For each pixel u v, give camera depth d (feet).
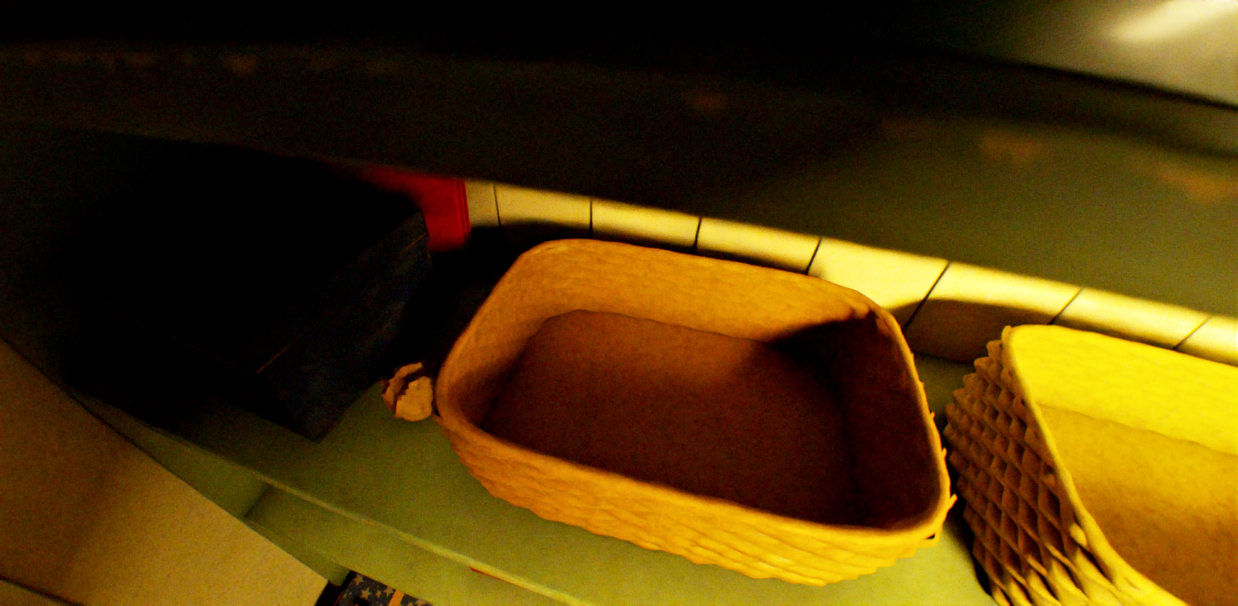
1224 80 0.175
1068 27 0.187
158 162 1.267
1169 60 0.179
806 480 0.953
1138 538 0.849
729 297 1.180
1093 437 1.032
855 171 0.167
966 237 0.170
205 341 0.814
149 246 1.024
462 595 1.638
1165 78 0.184
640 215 1.295
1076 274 0.165
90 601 1.448
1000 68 0.200
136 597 1.616
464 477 0.988
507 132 0.201
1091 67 0.193
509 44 0.199
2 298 0.974
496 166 0.216
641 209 0.209
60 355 1.119
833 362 1.147
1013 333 0.948
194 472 1.574
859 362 1.049
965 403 0.998
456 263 1.467
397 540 1.781
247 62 0.215
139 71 0.244
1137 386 0.978
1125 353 0.937
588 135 0.191
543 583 0.829
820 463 0.980
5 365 1.139
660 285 1.216
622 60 0.177
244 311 0.853
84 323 1.164
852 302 1.043
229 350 0.790
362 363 1.116
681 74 0.166
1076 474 0.966
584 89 0.178
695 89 0.165
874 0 0.208
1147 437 1.021
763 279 1.115
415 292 1.251
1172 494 0.921
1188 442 1.004
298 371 0.933
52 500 1.303
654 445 1.021
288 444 1.033
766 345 1.244
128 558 1.570
